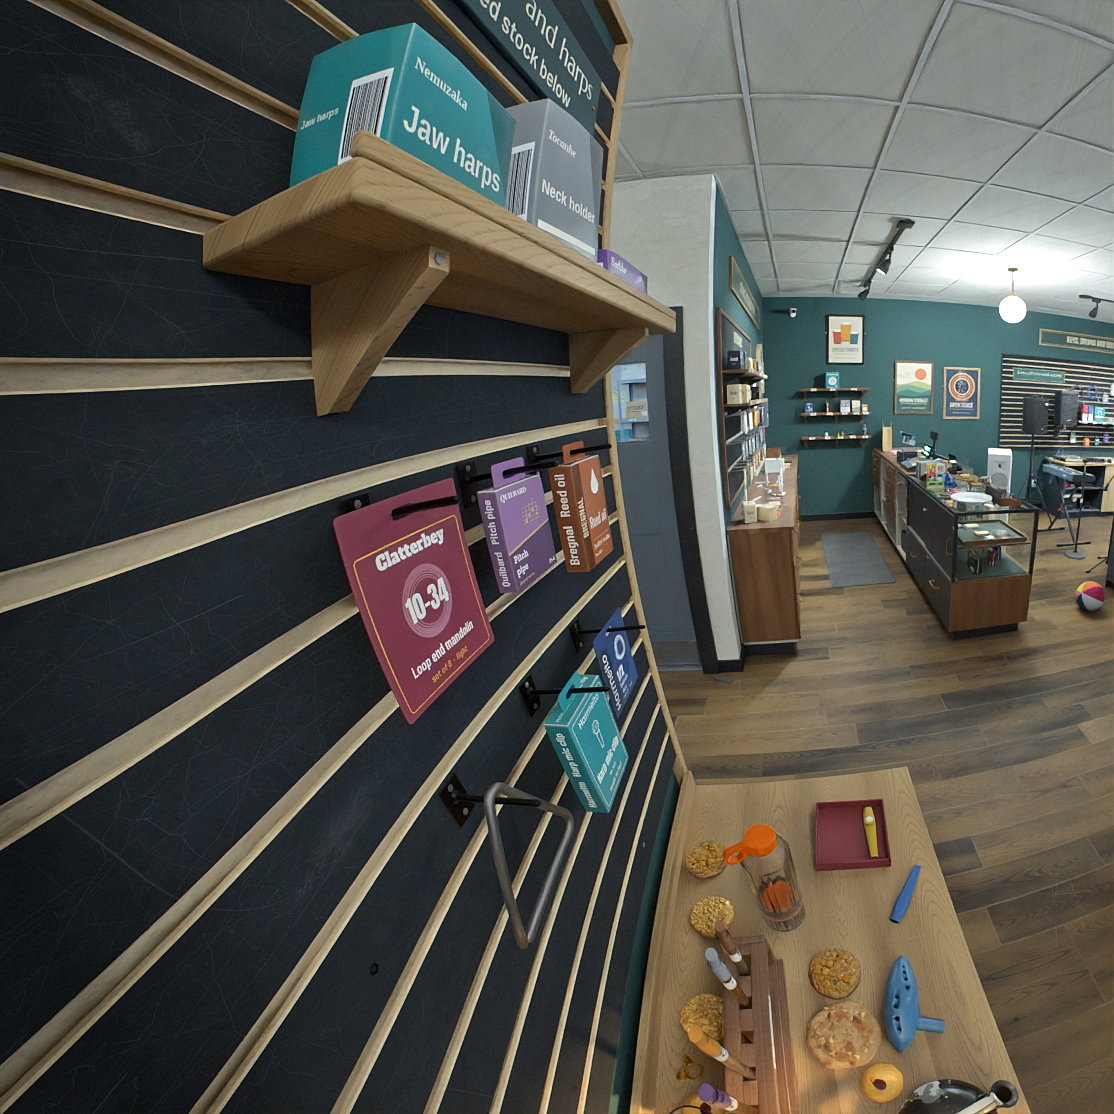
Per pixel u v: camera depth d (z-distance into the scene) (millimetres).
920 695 2446
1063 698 2368
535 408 409
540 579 412
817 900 604
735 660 2576
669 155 1589
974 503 2867
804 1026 389
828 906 595
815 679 2575
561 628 450
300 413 123
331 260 103
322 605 138
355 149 67
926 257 3529
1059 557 4577
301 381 121
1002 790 1754
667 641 2536
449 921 158
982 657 2820
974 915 1187
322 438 141
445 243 143
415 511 184
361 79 71
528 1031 165
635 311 417
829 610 3449
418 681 179
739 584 2622
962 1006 424
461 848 203
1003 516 3990
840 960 491
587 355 486
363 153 71
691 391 2135
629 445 2196
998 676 2611
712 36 883
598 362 492
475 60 186
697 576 2377
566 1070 173
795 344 5190
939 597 3159
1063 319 5815
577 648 475
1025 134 1533
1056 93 1209
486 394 318
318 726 117
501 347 335
